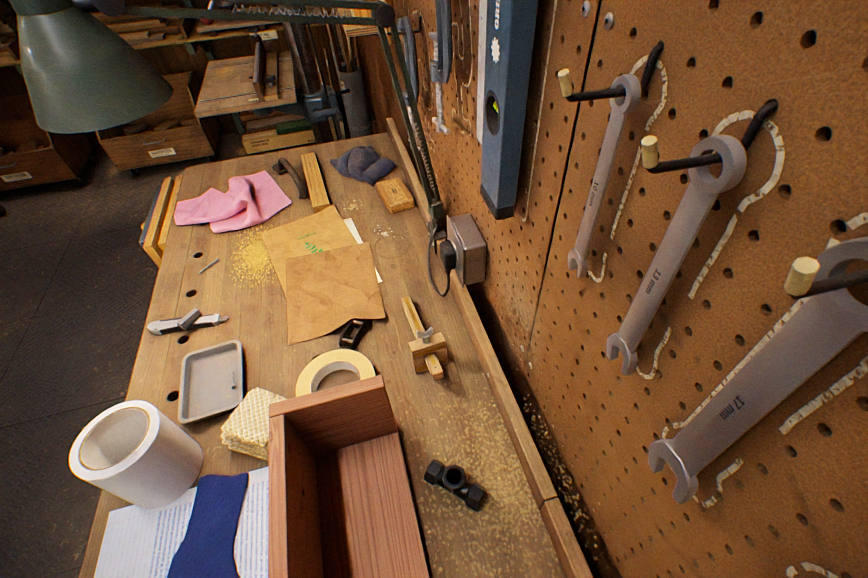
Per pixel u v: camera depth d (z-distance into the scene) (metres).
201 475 0.599
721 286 0.220
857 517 0.178
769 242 0.188
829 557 0.195
